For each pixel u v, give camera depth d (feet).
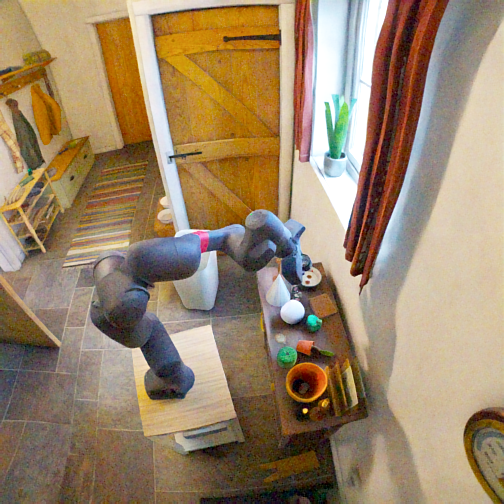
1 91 7.652
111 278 2.212
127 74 11.699
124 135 14.057
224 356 6.656
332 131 4.034
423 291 2.261
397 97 1.827
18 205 7.705
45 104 9.560
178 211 7.228
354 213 2.898
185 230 7.144
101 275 2.255
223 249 3.091
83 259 8.899
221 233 3.024
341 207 4.095
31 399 5.700
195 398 3.784
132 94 12.513
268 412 5.714
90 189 11.790
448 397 1.813
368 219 2.652
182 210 7.246
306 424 3.213
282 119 5.804
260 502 4.353
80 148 11.708
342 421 3.188
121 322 2.137
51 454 4.860
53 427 5.281
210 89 5.235
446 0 1.162
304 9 3.098
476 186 1.465
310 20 3.145
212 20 4.235
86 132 13.253
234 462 4.989
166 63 4.762
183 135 5.961
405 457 2.363
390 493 2.603
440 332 2.003
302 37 3.411
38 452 4.870
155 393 3.771
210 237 2.916
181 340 4.408
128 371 6.409
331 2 3.131
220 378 3.981
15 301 5.225
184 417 3.595
